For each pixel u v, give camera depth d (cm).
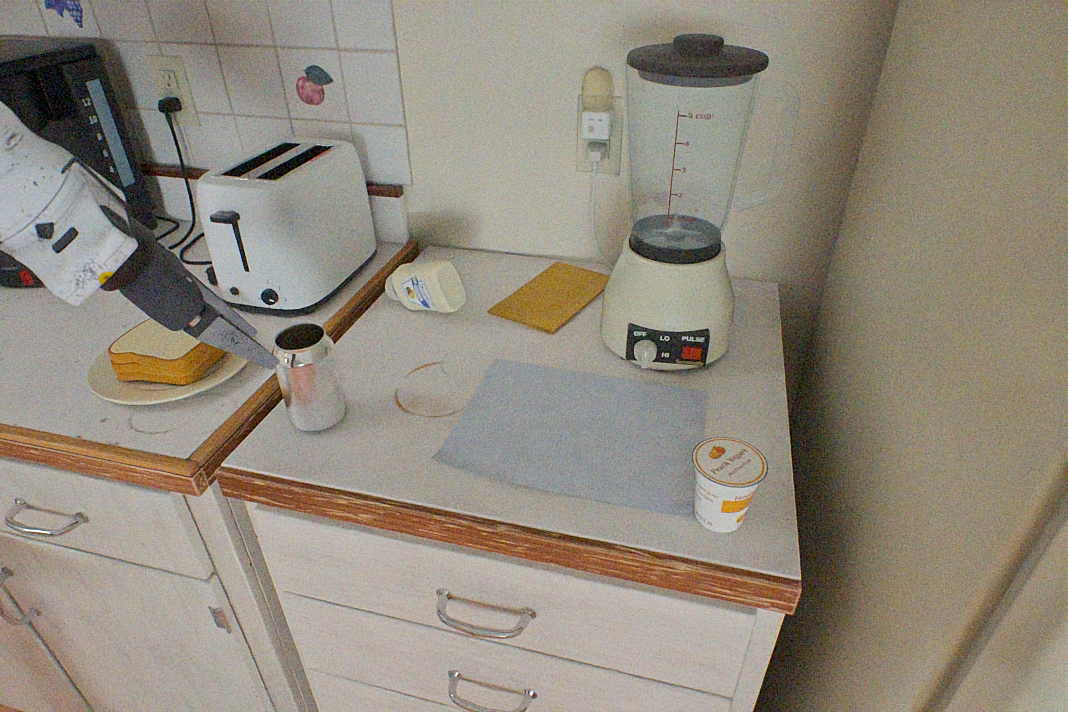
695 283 79.8
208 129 118.1
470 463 71.6
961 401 45.7
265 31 105.6
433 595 73.9
